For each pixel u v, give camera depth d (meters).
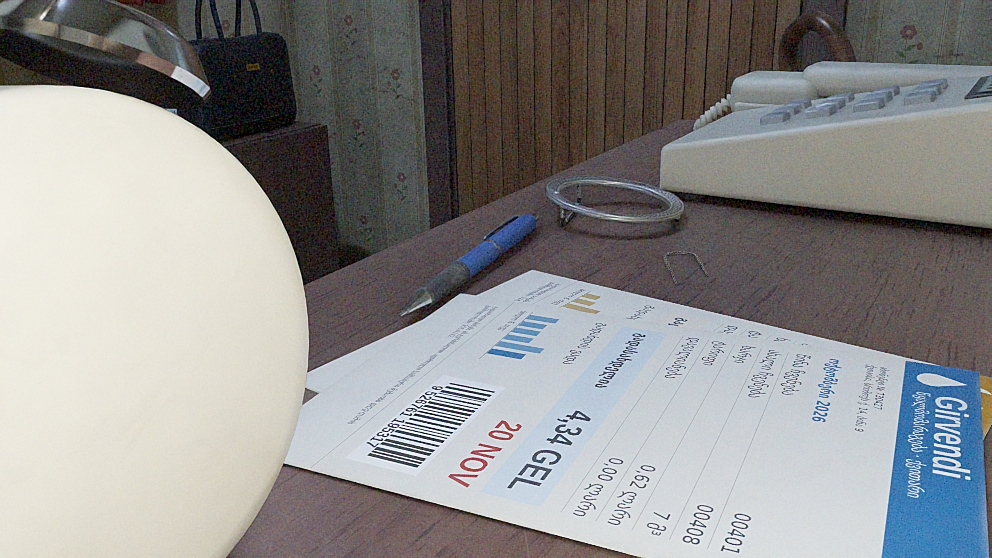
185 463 0.161
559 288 0.376
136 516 0.154
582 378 0.294
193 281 0.158
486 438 0.259
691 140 0.495
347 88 2.373
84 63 0.163
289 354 0.178
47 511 0.141
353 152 2.429
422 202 2.356
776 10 1.753
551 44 2.028
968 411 0.267
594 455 0.249
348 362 0.312
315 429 0.266
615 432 0.261
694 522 0.219
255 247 0.168
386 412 0.275
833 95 0.529
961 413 0.266
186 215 0.155
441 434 0.262
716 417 0.268
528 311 0.350
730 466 0.242
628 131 1.991
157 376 0.154
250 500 0.174
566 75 2.029
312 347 0.327
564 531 0.217
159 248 0.151
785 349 0.311
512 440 0.258
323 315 0.356
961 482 0.232
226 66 1.877
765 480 0.235
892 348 0.314
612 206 0.497
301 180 2.045
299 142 2.020
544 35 2.028
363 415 0.274
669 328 0.331
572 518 0.222
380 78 2.306
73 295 0.140
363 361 0.312
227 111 1.892
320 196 2.107
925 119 0.426
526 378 0.295
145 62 0.155
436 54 2.177
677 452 0.249
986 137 0.415
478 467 0.245
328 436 0.262
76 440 0.143
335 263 2.191
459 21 2.133
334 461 0.249
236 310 0.166
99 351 0.145
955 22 1.598
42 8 0.150
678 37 1.869
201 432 0.163
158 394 0.155
